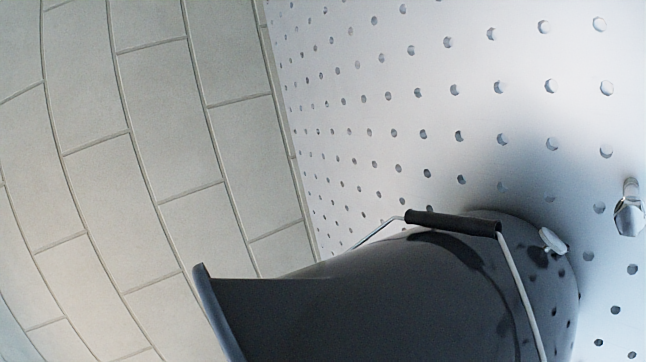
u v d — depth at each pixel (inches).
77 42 18.08
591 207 6.72
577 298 6.72
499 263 6.32
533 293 5.57
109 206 22.63
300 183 33.80
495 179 9.94
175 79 24.41
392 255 7.06
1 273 15.25
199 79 25.77
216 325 3.96
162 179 25.29
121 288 23.88
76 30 17.68
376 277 6.11
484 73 8.81
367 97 14.80
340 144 18.70
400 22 11.03
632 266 5.68
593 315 6.96
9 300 15.68
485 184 10.42
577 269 7.53
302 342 4.41
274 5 19.54
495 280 5.77
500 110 8.82
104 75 20.47
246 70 28.14
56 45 16.79
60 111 18.54
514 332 4.63
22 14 13.06
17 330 15.91
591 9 4.61
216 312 4.12
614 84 4.96
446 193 12.40
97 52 19.55
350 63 14.92
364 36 13.21
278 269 33.87
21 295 16.82
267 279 5.58
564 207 7.65
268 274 33.21
